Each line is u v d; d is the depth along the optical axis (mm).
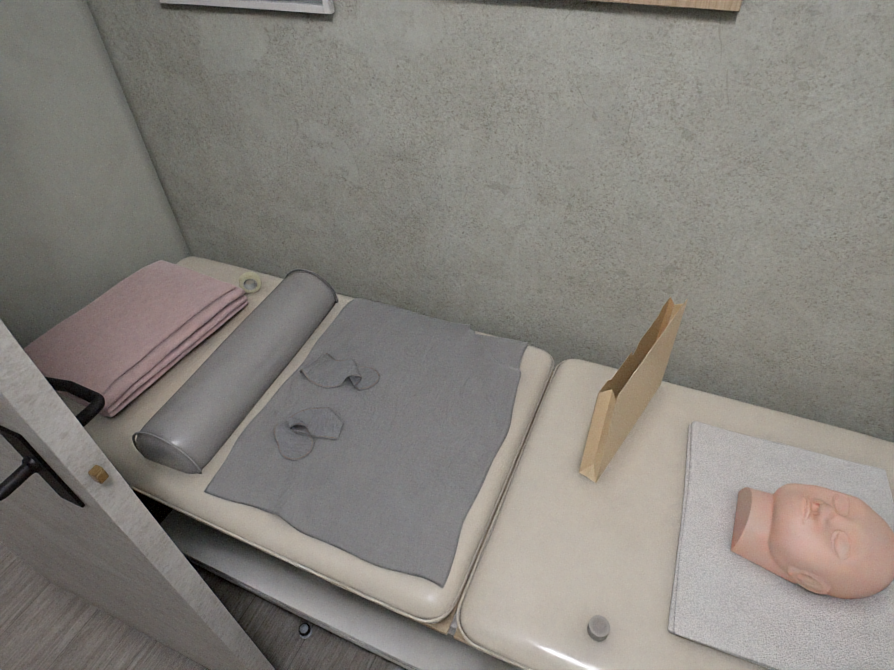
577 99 978
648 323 1224
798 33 790
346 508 984
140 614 1208
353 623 1280
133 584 967
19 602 1518
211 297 1332
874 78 787
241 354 1168
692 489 974
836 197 908
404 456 1062
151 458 1058
